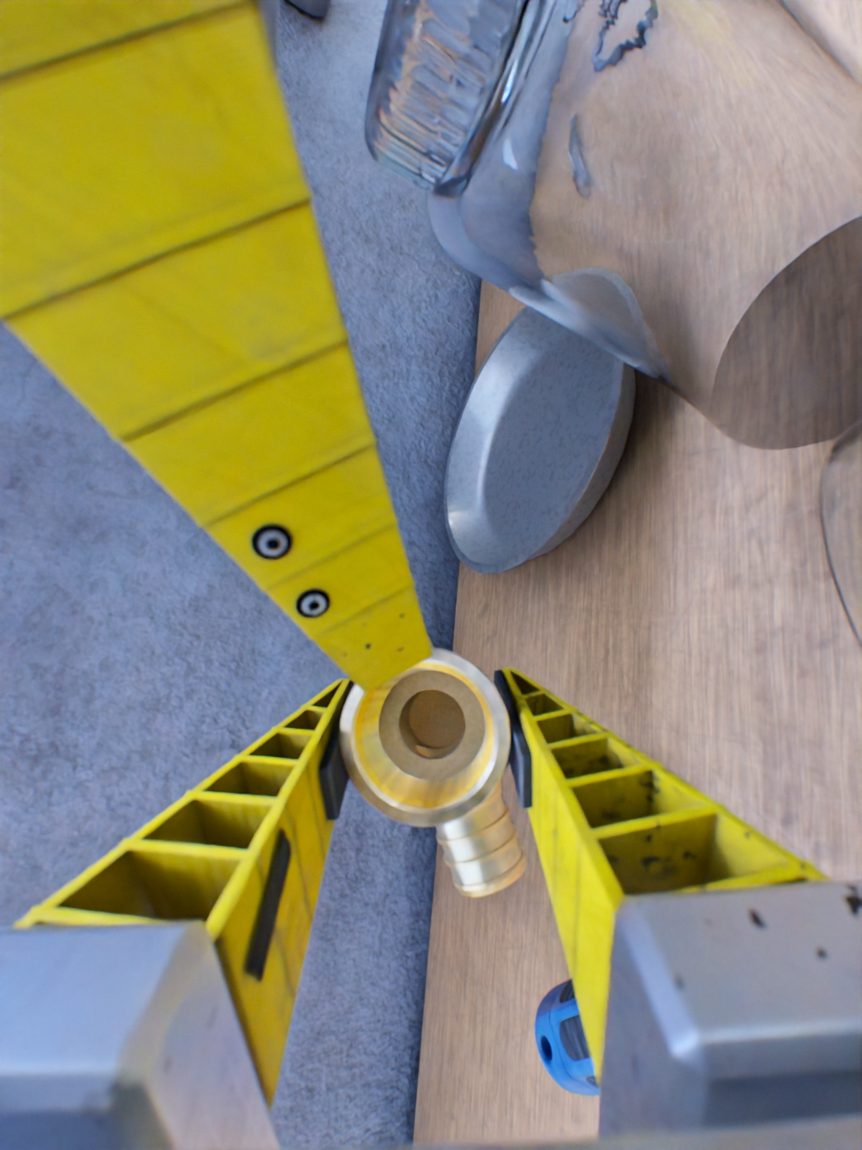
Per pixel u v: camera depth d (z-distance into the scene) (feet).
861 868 0.362
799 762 0.414
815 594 0.422
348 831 0.981
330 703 0.291
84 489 0.828
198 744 0.868
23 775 0.745
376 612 0.187
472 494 1.004
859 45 0.448
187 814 0.192
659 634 0.571
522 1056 0.676
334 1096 0.909
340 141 1.149
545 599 0.792
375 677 0.209
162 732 0.843
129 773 0.813
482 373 0.929
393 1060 0.970
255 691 0.925
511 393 0.940
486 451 1.003
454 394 1.230
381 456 1.109
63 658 0.787
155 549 0.870
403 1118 0.966
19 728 0.749
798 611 0.433
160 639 0.858
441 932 0.944
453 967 0.883
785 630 0.441
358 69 1.201
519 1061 0.680
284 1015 0.168
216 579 0.913
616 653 0.630
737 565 0.494
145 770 0.825
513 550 0.850
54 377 0.825
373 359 1.126
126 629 0.835
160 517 0.880
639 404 0.658
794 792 0.413
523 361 0.890
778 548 0.457
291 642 0.968
